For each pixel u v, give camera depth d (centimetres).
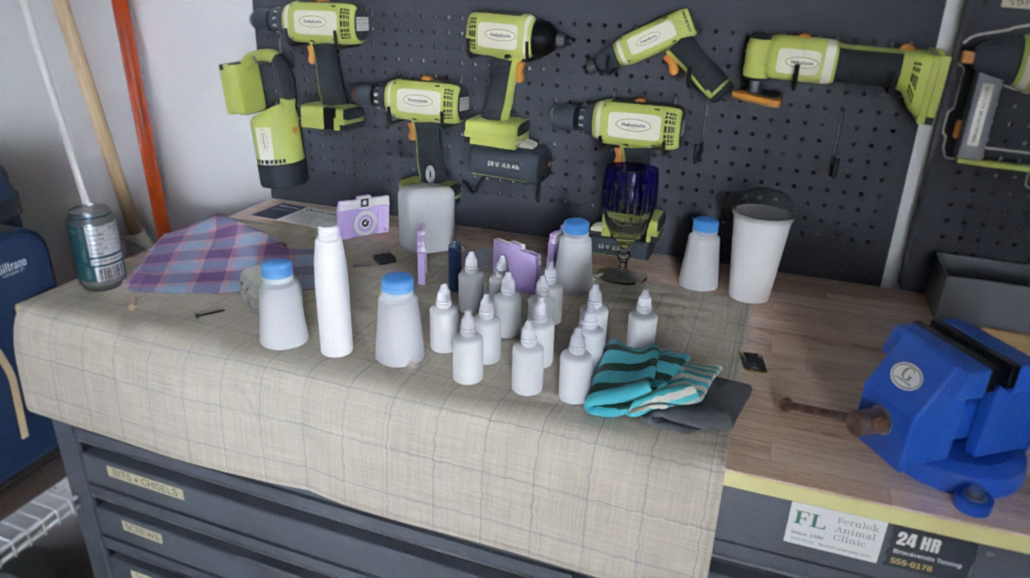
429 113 128.0
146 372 95.2
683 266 116.1
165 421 96.3
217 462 95.3
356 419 85.2
